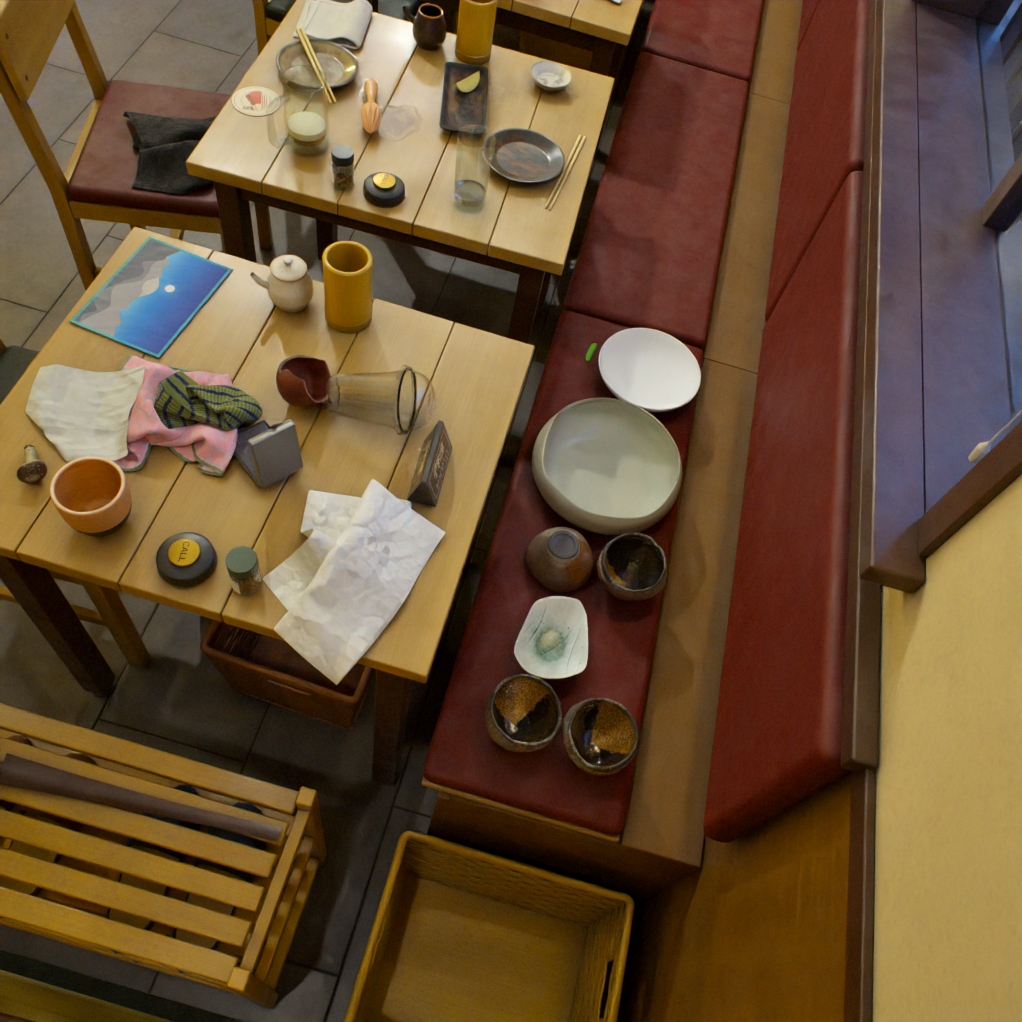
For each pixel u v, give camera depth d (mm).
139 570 1160
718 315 1999
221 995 1520
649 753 1440
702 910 1304
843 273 1346
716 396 1869
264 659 1832
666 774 1426
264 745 1749
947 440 1017
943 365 1081
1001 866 666
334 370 1380
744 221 2187
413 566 1215
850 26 1790
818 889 953
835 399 1209
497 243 1585
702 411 1842
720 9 2630
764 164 2322
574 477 1652
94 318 1360
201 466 1251
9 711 1282
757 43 2630
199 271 1441
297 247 2471
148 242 1458
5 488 1193
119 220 1927
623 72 3157
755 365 1934
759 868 1133
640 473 1679
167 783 1432
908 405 1037
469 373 1417
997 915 655
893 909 796
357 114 1716
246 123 1654
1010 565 768
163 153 1887
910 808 816
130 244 1454
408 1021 1534
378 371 1392
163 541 1186
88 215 1916
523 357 1452
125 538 1180
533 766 1363
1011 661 727
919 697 858
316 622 1130
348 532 1168
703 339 1904
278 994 1533
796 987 939
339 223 1669
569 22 2021
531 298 1702
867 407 1050
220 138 1622
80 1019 1470
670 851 1363
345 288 1340
